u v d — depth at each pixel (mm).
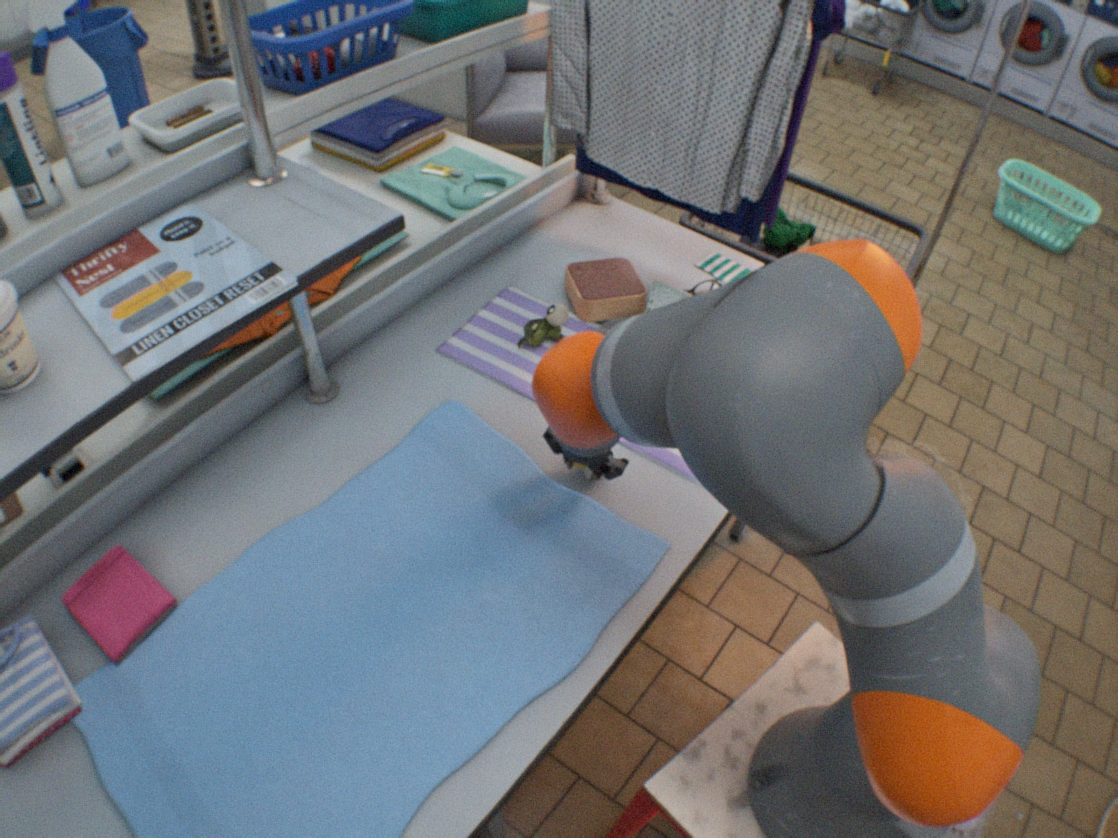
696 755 918
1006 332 2910
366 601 969
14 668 786
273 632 924
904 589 488
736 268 1547
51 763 756
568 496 1107
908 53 5037
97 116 855
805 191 3609
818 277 446
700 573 2041
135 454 1066
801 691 985
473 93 2938
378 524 1057
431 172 1733
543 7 1484
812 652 1029
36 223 841
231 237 806
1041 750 1648
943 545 483
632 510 1104
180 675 864
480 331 1362
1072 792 1554
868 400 439
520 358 1318
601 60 1234
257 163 884
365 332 1325
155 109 1012
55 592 929
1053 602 1979
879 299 441
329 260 790
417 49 1266
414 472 1127
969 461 2377
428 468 1134
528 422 1217
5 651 799
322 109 1050
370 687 883
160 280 748
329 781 792
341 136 1767
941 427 2485
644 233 1627
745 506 459
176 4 5931
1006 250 3401
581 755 1666
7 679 774
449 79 3797
